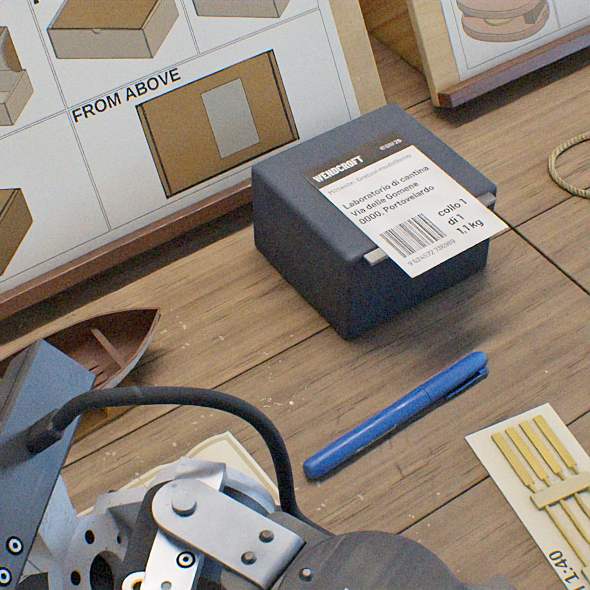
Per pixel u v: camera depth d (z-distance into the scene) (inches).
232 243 33.02
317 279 30.29
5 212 30.21
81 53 30.34
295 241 30.42
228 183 33.23
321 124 34.33
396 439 28.45
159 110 31.75
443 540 26.53
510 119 36.65
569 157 35.41
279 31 33.04
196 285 31.95
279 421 28.85
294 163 30.78
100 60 30.63
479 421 28.78
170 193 32.41
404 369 29.92
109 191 31.52
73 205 31.09
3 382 19.25
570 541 26.25
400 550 16.70
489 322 30.95
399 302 30.72
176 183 32.44
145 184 31.99
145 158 31.84
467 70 36.52
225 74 32.50
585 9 38.42
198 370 29.96
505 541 26.48
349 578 16.42
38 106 30.06
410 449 28.25
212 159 32.83
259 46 32.83
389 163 30.70
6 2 29.07
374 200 29.75
